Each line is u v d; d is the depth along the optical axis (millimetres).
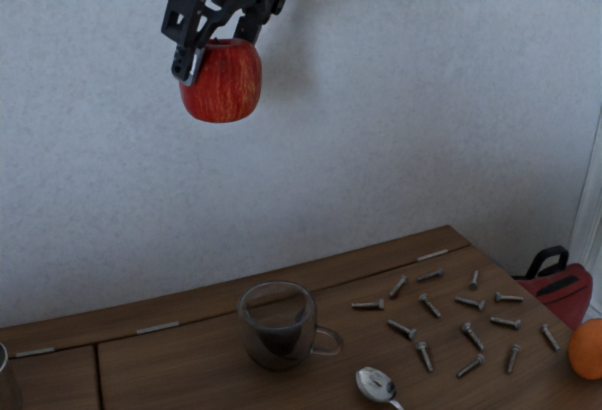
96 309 650
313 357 574
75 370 539
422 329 611
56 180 546
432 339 593
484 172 828
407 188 771
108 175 571
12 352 554
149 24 508
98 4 474
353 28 607
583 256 1024
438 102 716
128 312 645
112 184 579
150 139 573
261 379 542
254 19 405
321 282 707
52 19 459
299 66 604
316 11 577
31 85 483
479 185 837
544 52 758
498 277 702
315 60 609
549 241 1030
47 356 556
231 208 662
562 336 574
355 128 680
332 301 669
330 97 642
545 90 800
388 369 552
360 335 606
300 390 527
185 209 636
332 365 561
